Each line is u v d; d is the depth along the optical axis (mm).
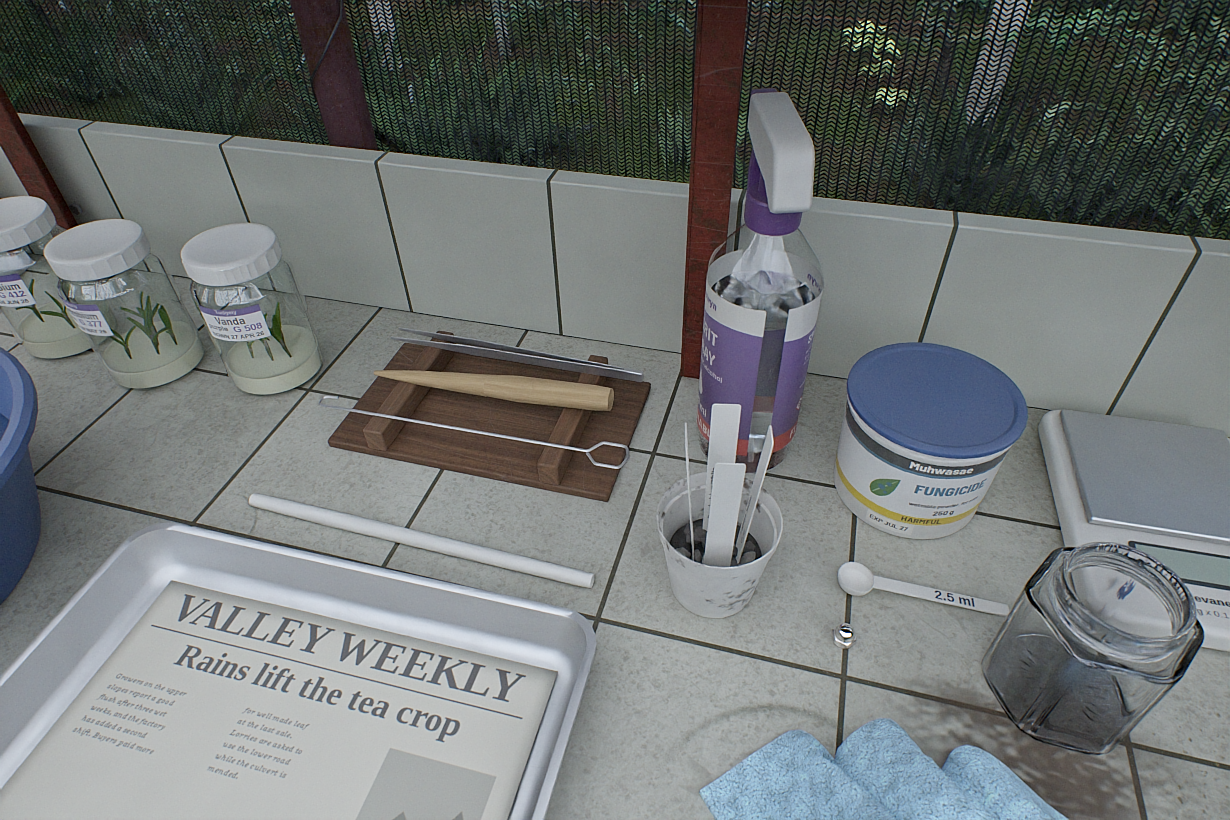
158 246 774
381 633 476
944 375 516
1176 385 572
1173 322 541
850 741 407
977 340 593
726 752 421
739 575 437
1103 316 553
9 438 465
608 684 452
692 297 603
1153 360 564
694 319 616
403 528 529
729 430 437
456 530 540
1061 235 525
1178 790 401
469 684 449
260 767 416
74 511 561
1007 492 555
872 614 483
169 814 399
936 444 468
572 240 634
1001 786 372
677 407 630
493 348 645
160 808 401
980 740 423
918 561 512
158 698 447
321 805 401
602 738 429
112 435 621
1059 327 567
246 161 672
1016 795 368
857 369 520
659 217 598
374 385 647
